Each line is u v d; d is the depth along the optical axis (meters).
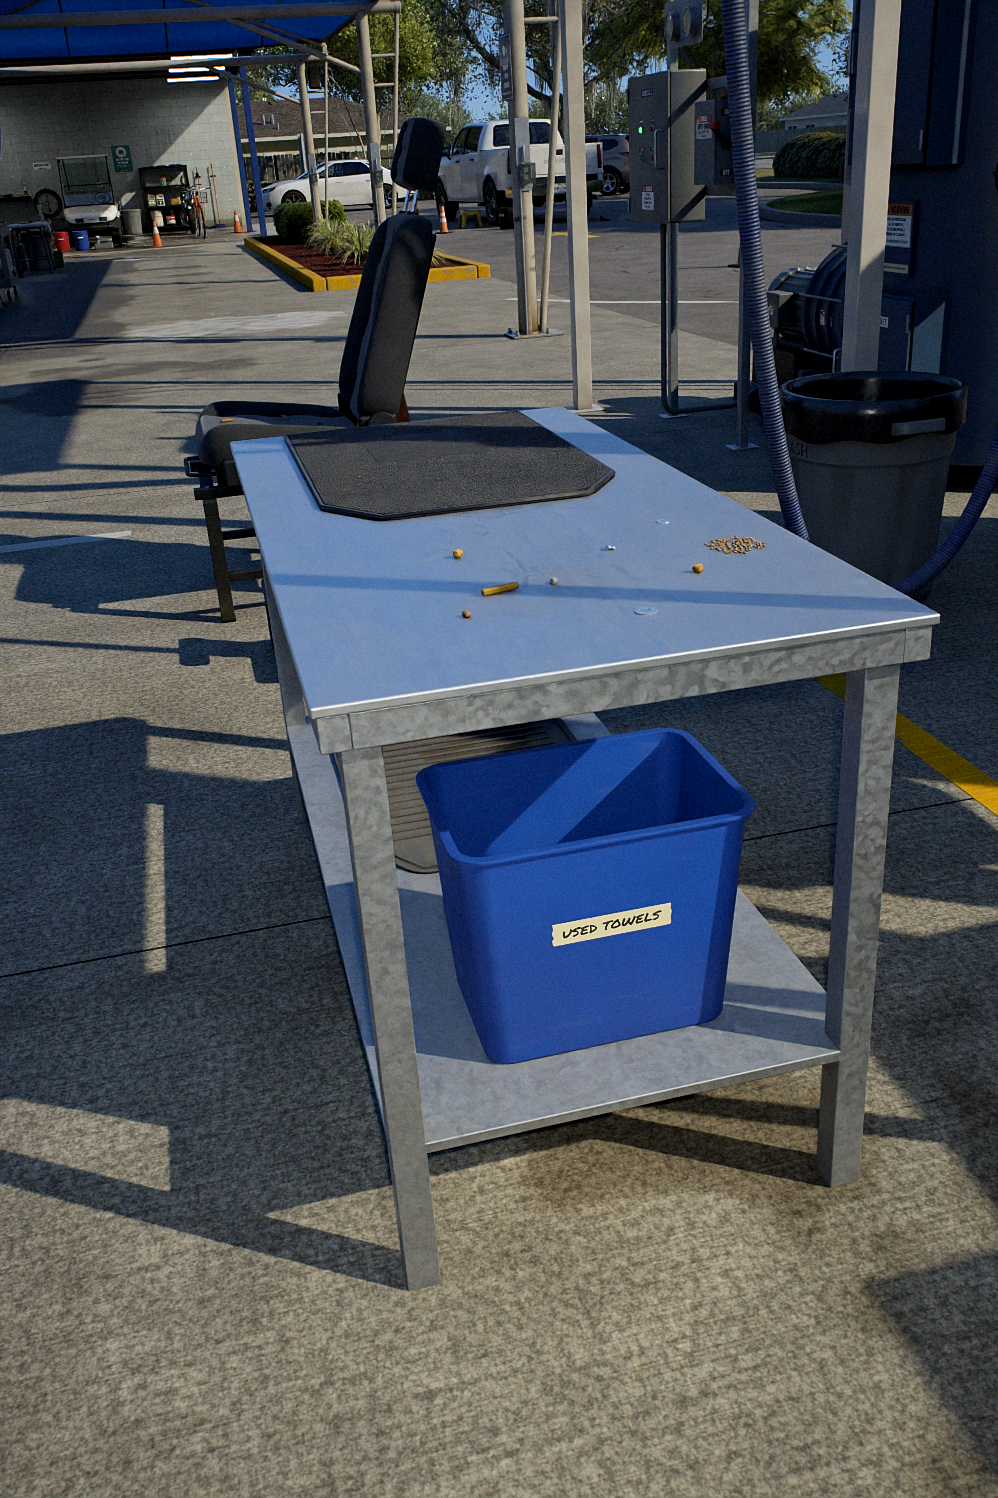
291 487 1.920
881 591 1.322
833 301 5.237
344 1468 1.281
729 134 4.965
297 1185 1.643
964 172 4.154
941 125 4.076
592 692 1.196
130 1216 1.611
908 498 3.335
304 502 1.828
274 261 18.004
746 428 5.413
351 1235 1.560
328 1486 1.265
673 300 5.940
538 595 1.378
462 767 1.575
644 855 1.408
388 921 1.265
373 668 1.207
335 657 1.240
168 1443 1.318
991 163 4.105
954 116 4.075
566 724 2.394
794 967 1.649
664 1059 1.498
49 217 31.329
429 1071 1.503
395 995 1.303
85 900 2.330
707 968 1.510
